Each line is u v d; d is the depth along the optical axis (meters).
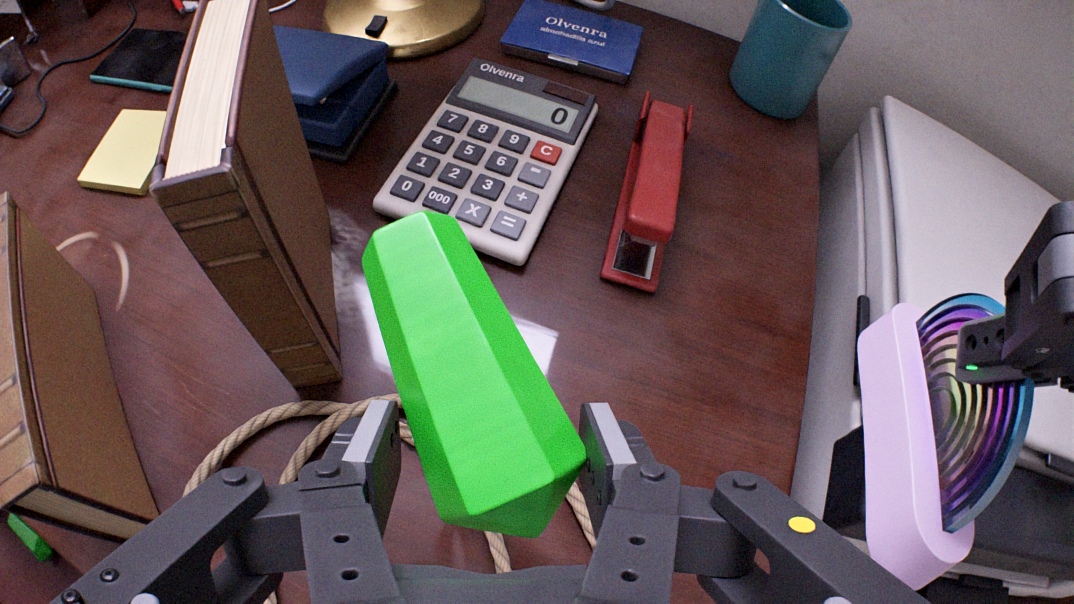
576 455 0.140
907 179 0.369
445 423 0.131
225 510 0.089
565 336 0.332
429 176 0.359
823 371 0.410
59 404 0.204
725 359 0.334
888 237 0.366
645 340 0.336
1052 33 0.328
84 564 0.237
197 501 0.090
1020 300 0.109
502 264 0.351
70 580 0.456
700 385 0.325
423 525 0.277
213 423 0.288
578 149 0.387
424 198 0.349
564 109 0.391
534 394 0.140
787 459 0.308
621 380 0.323
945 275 0.331
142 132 0.370
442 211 0.347
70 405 0.215
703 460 0.305
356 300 0.331
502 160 0.367
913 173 0.374
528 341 0.329
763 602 0.090
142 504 0.244
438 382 0.134
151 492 0.265
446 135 0.374
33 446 0.165
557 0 0.487
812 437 0.390
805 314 0.354
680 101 0.435
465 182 0.358
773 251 0.375
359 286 0.336
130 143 0.365
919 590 0.398
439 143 0.371
